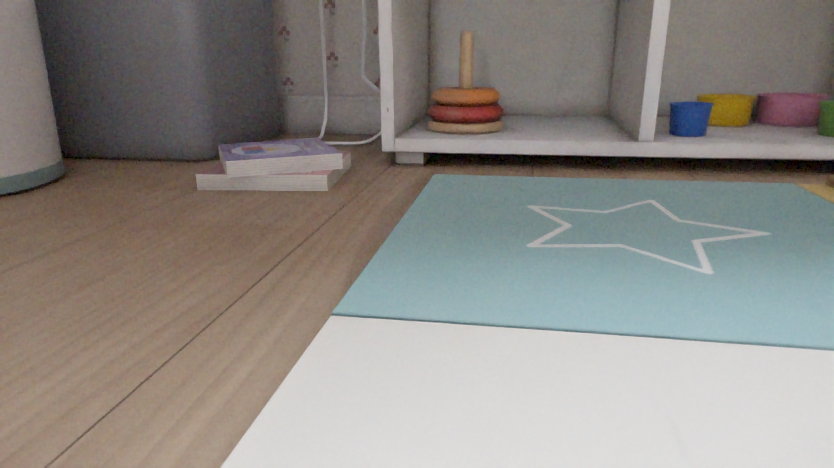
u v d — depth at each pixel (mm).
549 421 239
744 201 570
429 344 301
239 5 897
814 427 235
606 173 740
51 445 241
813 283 375
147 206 603
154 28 783
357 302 352
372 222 541
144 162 837
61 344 323
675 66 966
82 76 821
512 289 369
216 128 848
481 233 480
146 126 831
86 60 812
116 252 467
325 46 1070
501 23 990
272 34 1024
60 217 566
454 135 803
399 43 787
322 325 341
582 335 310
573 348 296
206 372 293
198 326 341
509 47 1000
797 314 332
